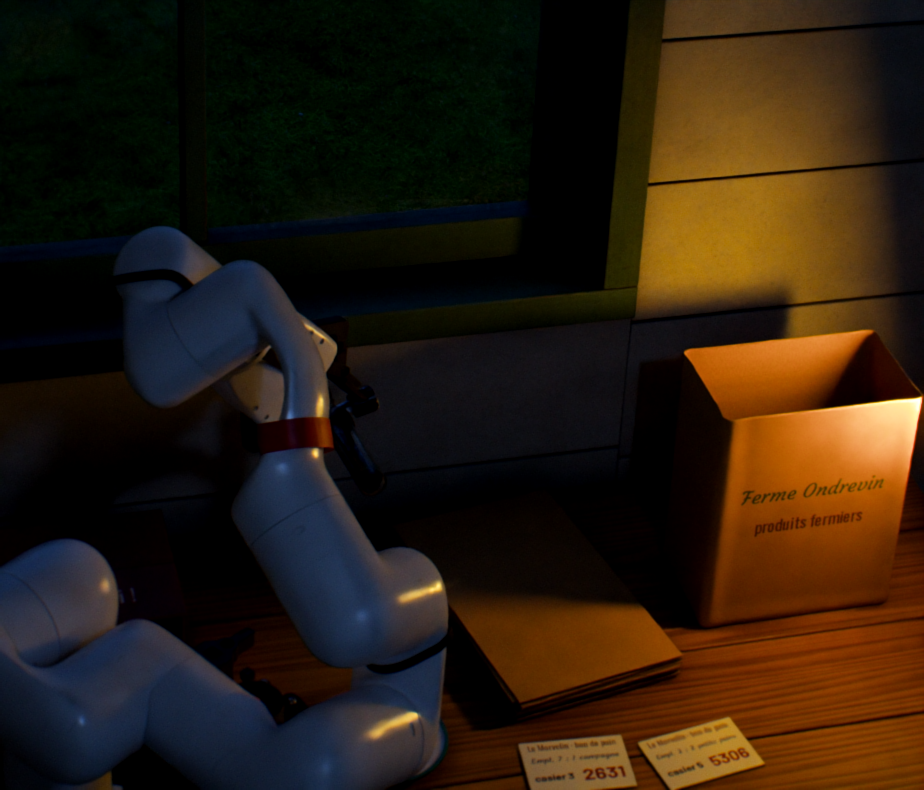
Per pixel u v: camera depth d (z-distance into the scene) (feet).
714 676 8.182
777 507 8.201
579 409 8.868
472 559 8.492
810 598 8.455
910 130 8.650
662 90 8.278
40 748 6.513
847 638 8.393
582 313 8.604
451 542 8.565
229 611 8.309
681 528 8.482
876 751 7.922
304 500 6.438
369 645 6.373
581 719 7.961
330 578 6.375
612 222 8.444
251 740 6.479
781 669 8.234
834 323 8.995
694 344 8.863
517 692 7.924
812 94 8.457
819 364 8.481
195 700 6.607
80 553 6.903
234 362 6.617
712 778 7.756
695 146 8.430
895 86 8.537
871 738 7.973
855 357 8.513
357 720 6.456
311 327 7.209
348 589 6.371
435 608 6.601
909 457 8.251
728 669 8.217
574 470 9.007
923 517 9.008
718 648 8.306
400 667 6.634
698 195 8.540
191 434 8.451
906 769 7.859
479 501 8.920
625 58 8.125
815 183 8.654
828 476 8.193
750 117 8.433
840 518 8.305
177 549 8.574
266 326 6.508
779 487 8.158
